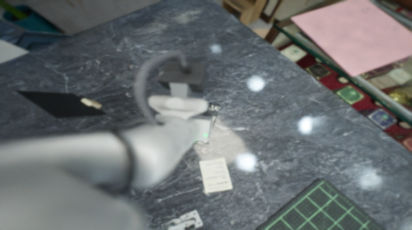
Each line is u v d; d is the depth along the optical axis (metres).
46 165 0.060
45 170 0.056
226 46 0.454
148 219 0.313
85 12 1.336
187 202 0.322
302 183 0.333
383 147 0.357
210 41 0.460
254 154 0.353
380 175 0.337
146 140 0.098
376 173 0.339
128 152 0.082
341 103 0.393
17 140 0.367
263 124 0.376
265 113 0.385
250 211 0.316
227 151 0.356
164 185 0.333
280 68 0.428
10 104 0.398
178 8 0.506
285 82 0.414
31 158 0.057
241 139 0.365
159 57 0.104
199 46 0.455
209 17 0.492
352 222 0.307
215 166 0.345
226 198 0.324
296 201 0.320
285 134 0.368
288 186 0.331
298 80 0.415
